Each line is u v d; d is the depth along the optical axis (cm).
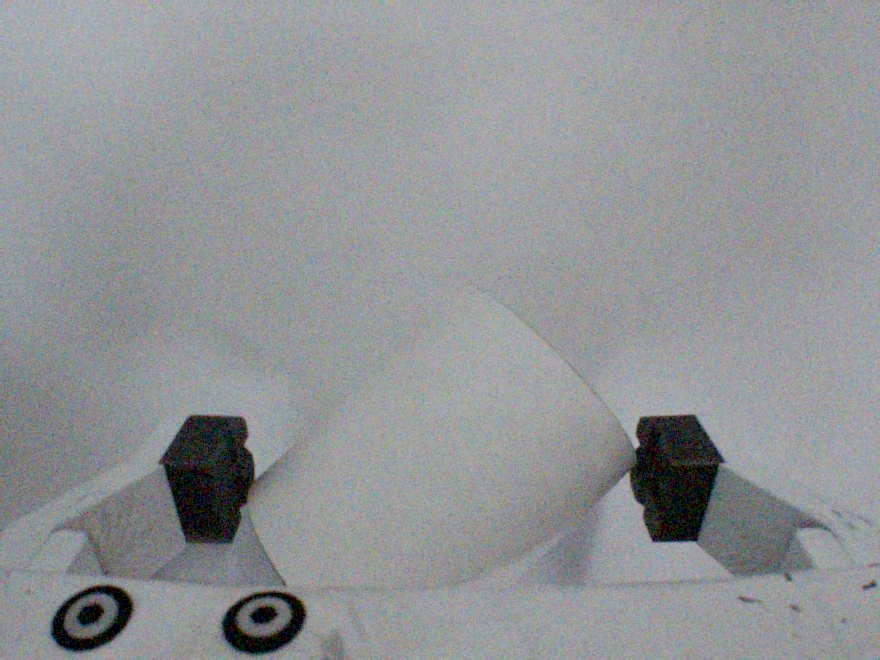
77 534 7.5
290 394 13.5
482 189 14.1
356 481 9.3
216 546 13.2
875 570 6.0
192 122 13.3
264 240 13.5
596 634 5.5
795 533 7.6
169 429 10.1
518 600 5.9
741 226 14.9
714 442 9.8
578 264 14.3
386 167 13.8
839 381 15.1
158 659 5.1
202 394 13.3
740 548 9.1
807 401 15.0
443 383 9.6
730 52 15.0
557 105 14.3
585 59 14.5
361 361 13.7
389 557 8.9
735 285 14.8
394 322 13.8
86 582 6.0
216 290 13.3
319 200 13.6
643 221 14.5
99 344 13.0
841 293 15.2
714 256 14.7
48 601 5.6
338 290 13.7
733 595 5.9
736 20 15.0
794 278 15.0
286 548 9.1
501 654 5.3
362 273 13.7
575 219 14.3
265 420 13.4
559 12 14.4
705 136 14.8
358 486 9.3
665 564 14.4
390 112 13.9
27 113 12.9
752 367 14.8
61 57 13.0
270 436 13.4
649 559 14.4
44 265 12.9
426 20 14.0
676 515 9.8
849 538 7.4
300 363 13.5
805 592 5.8
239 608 5.7
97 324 13.0
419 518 9.0
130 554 8.9
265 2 13.6
